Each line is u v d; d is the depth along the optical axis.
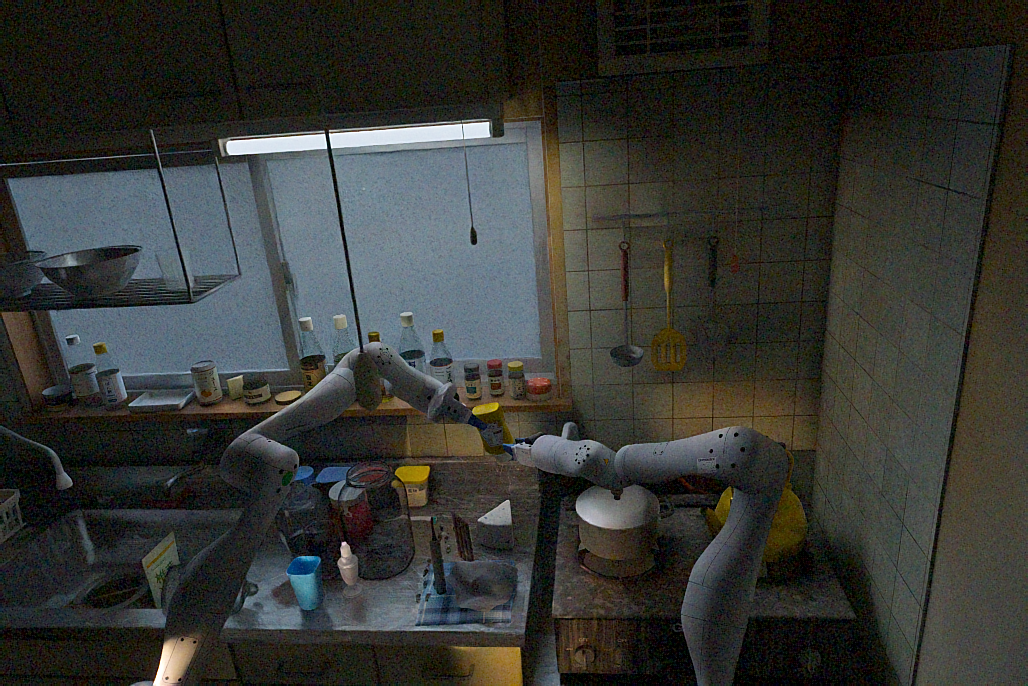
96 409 1.959
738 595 0.971
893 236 1.262
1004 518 0.951
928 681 1.198
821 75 1.478
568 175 1.600
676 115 1.533
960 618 1.081
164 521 1.937
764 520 1.023
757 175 1.561
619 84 1.522
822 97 1.492
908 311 1.211
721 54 1.430
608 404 1.792
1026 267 0.882
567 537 1.659
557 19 1.494
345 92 1.241
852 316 1.482
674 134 1.547
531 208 1.774
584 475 1.265
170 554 1.764
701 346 1.713
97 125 1.304
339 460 1.916
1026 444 0.895
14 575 1.761
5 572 1.737
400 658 1.456
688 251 1.635
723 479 1.024
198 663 1.076
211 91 1.236
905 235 1.212
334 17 1.199
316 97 1.249
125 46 1.249
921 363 1.169
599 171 1.590
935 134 1.093
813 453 1.776
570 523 1.524
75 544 1.960
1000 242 0.937
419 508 1.834
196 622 1.065
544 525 1.880
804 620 1.367
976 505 1.022
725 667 0.952
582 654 1.423
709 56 1.433
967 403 1.037
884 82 1.276
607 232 1.637
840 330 1.560
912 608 1.237
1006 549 0.949
